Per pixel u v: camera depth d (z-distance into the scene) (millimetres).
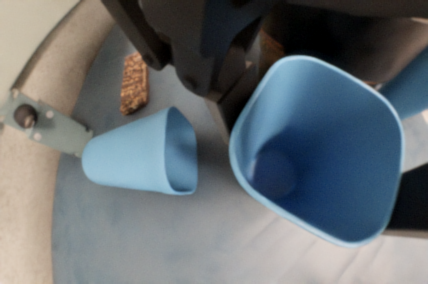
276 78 61
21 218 127
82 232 138
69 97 245
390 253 79
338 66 65
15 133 138
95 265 122
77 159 175
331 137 79
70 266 123
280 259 106
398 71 53
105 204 147
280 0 60
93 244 131
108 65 238
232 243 119
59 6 175
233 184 137
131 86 185
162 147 89
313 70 57
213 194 136
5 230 101
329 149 83
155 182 89
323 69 53
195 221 130
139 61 204
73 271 120
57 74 212
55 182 183
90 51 293
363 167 52
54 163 205
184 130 148
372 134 51
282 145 126
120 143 102
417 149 103
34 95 169
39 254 135
